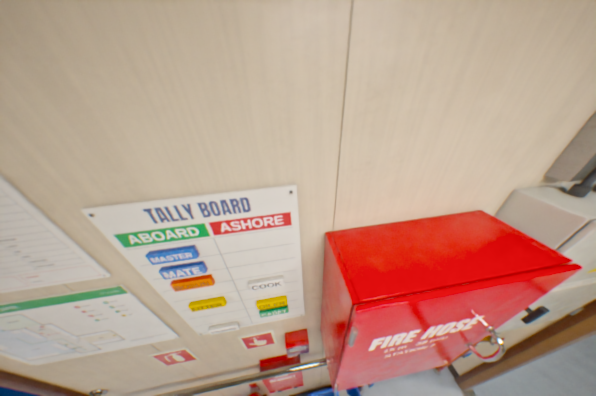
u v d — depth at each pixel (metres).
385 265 0.301
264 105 0.233
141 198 0.278
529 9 0.220
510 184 0.392
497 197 0.409
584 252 0.348
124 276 0.364
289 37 0.200
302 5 0.188
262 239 0.356
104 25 0.174
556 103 0.299
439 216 0.407
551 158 0.367
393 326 0.295
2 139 0.211
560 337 0.750
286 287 0.465
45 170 0.236
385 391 1.272
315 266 0.448
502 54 0.244
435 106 0.269
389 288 0.267
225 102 0.225
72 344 0.464
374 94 0.247
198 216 0.302
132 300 0.404
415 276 0.281
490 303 0.307
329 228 0.380
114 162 0.243
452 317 0.317
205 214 0.302
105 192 0.264
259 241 0.358
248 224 0.329
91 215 0.269
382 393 1.265
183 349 0.584
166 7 0.174
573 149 0.347
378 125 0.272
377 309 0.246
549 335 0.781
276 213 0.325
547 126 0.322
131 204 0.272
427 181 0.350
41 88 0.192
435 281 0.273
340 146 0.282
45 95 0.195
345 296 0.282
